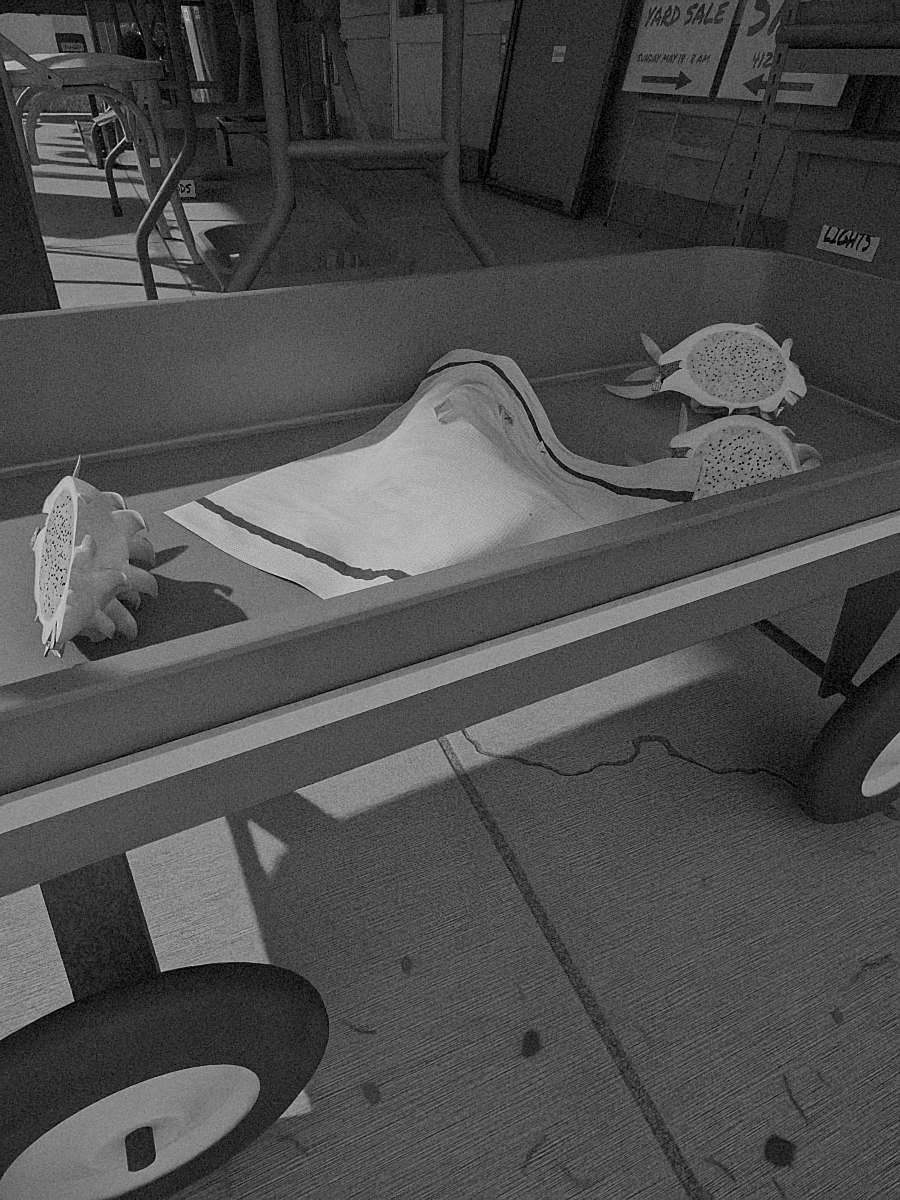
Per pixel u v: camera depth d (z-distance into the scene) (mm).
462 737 642
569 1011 458
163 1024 284
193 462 523
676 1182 389
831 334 639
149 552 383
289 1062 342
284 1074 348
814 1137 407
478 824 569
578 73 2684
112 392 509
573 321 652
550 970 479
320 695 254
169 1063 293
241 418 558
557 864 542
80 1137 307
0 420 486
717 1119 413
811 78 1877
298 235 1457
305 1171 390
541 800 589
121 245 2238
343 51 881
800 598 390
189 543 436
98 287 1836
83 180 3338
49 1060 267
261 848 548
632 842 559
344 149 847
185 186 2920
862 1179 392
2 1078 264
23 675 342
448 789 596
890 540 393
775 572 341
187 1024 290
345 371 578
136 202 2881
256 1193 382
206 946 487
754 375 584
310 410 580
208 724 240
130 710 220
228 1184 384
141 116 1819
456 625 266
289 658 237
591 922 506
